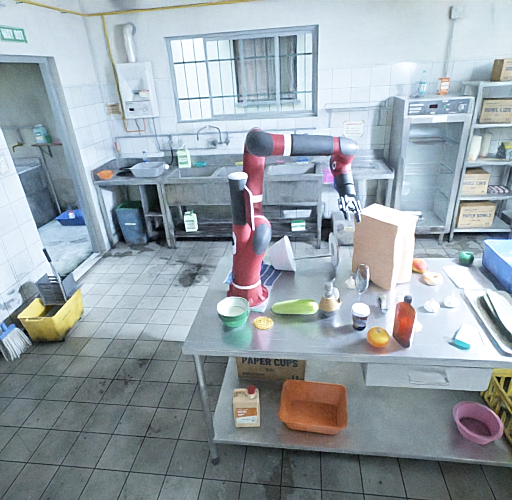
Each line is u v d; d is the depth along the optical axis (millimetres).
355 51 3657
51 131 4921
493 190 3770
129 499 1765
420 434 1757
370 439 1751
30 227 3101
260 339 1525
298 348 1462
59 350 2774
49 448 2039
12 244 2911
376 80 3749
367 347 1441
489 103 3420
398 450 1693
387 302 1699
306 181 3675
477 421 1798
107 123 4301
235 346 1496
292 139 1496
